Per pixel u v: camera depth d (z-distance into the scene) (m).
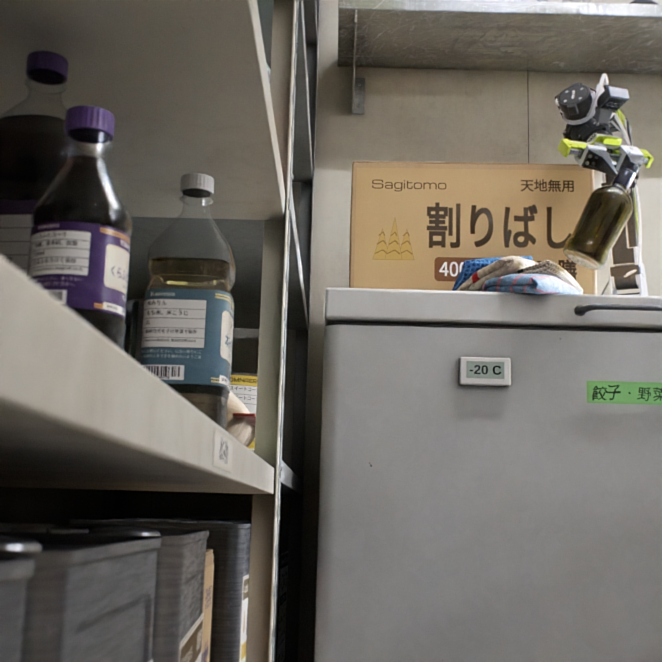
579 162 1.805
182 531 0.852
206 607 1.078
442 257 1.916
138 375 0.361
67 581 0.379
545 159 2.499
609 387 1.722
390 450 1.703
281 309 1.271
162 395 0.412
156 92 0.905
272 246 1.287
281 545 2.063
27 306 0.230
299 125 2.092
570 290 1.775
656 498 1.686
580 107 1.827
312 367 2.401
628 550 1.670
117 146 1.043
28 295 0.230
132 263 1.781
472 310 1.745
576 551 1.670
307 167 2.345
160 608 0.620
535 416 1.714
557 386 1.723
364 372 1.729
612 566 1.665
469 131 2.514
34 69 0.780
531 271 1.753
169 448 0.433
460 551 1.671
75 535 0.591
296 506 2.307
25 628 0.360
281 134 1.316
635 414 1.714
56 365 0.255
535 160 2.499
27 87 0.902
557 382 1.725
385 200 1.942
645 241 2.458
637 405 1.716
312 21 2.410
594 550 1.670
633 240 2.122
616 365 1.730
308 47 2.524
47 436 0.313
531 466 1.697
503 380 1.712
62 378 0.261
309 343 2.412
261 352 1.261
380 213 1.938
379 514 1.683
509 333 1.741
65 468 0.575
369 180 1.952
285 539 2.164
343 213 2.474
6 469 0.619
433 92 2.534
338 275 2.444
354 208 1.943
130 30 0.789
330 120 2.521
